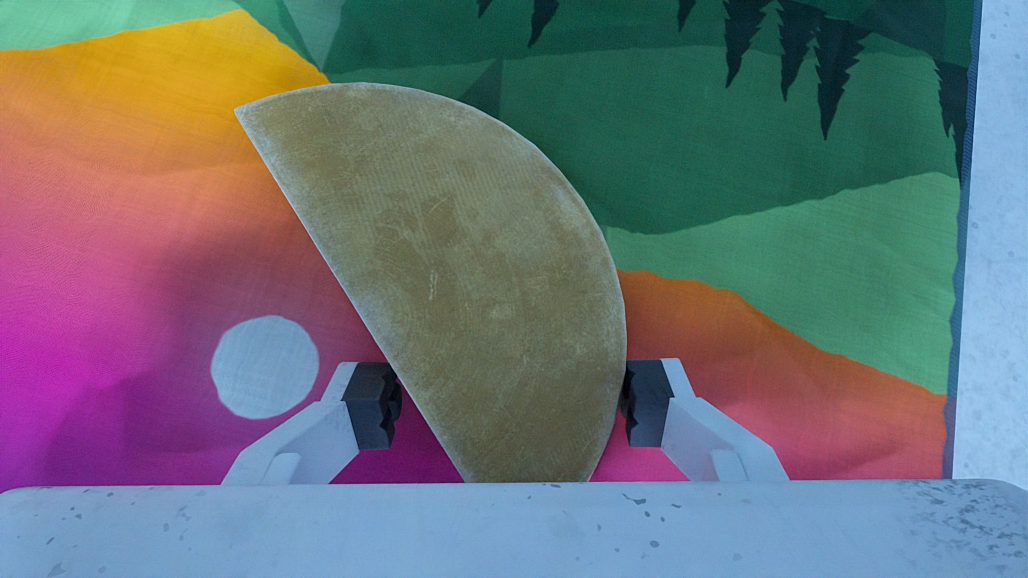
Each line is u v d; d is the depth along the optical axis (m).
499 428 0.122
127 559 0.079
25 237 0.150
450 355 0.124
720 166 0.177
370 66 0.172
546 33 0.182
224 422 0.144
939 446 0.162
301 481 0.105
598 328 0.132
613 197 0.170
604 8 0.187
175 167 0.158
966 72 0.196
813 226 0.175
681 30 0.188
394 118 0.137
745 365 0.162
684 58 0.185
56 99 0.160
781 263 0.171
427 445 0.147
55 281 0.148
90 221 0.152
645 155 0.175
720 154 0.178
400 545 0.080
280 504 0.087
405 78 0.173
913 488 0.088
